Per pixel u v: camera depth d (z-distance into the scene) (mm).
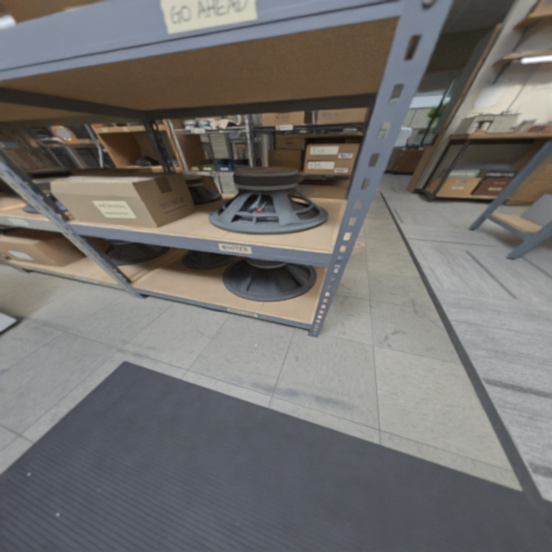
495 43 1835
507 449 467
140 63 344
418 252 1340
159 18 217
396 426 510
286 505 398
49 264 1020
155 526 377
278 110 650
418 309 873
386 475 433
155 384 605
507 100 2066
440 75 3749
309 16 189
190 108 715
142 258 1059
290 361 668
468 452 465
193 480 430
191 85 467
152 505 400
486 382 601
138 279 925
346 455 461
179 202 600
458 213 2097
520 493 409
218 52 309
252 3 191
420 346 712
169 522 381
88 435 500
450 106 2333
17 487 423
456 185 2351
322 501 402
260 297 777
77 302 941
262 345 723
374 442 482
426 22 173
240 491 415
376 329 780
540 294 950
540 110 2058
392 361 664
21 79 413
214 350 708
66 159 3819
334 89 516
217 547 357
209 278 919
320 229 521
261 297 776
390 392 580
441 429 503
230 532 370
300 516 385
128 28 230
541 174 2019
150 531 372
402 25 178
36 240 934
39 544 362
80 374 638
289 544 359
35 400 573
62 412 546
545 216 1221
